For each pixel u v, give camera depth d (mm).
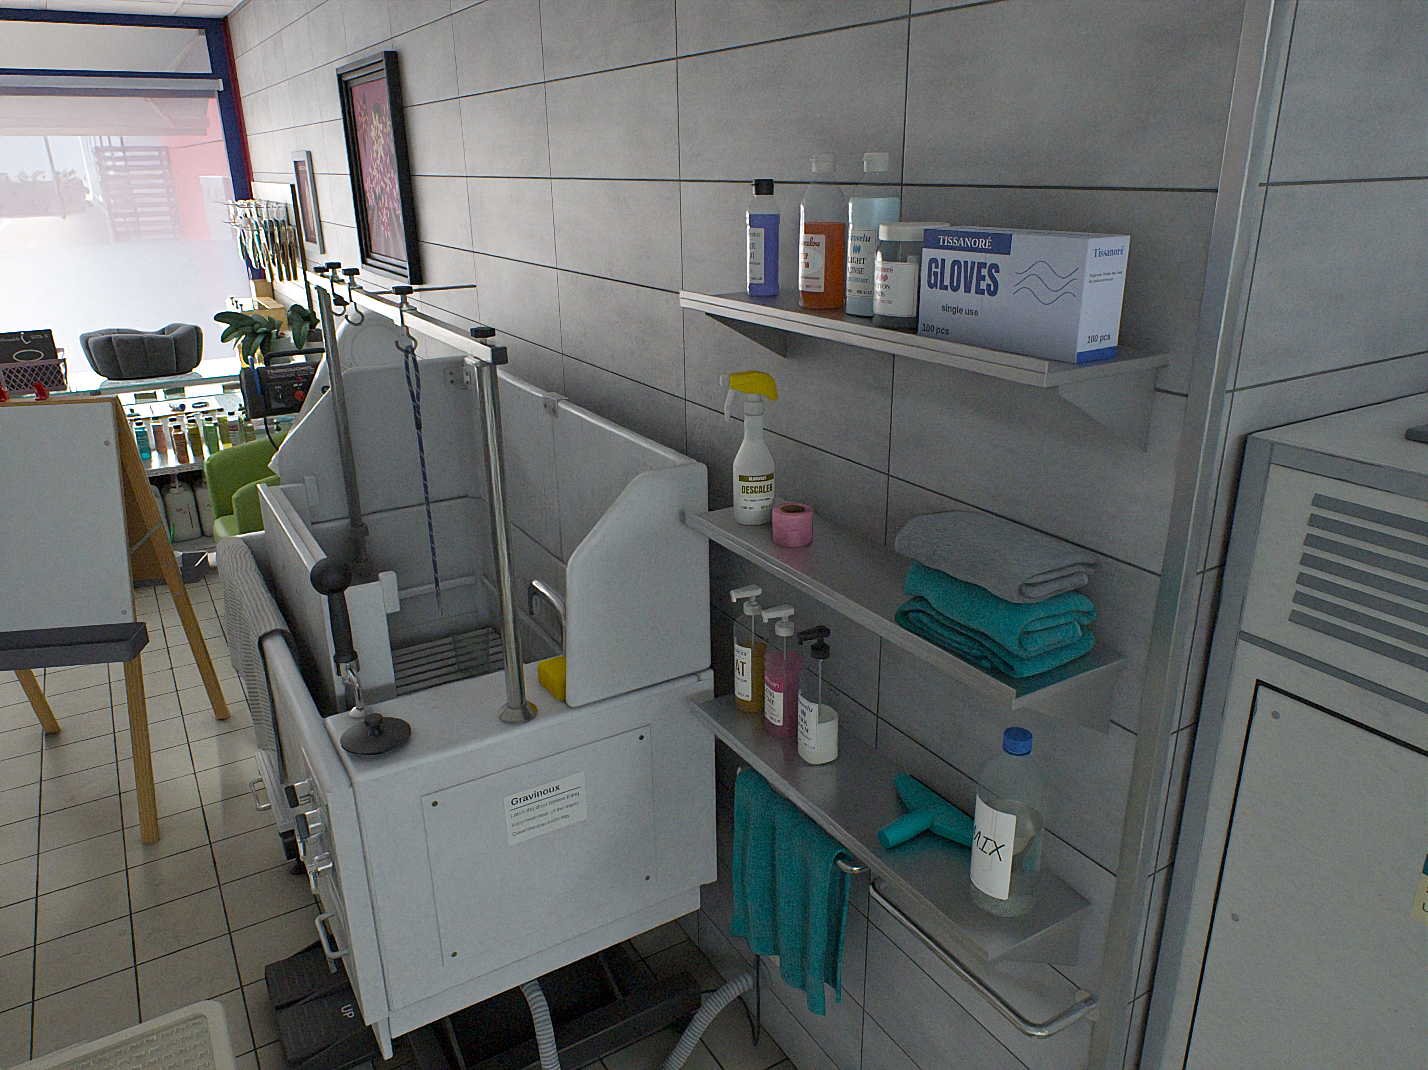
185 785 3098
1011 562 1109
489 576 2952
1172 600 1105
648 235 1970
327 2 3732
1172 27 986
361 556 2755
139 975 2372
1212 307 1002
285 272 5068
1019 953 1260
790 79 1504
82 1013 2268
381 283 3834
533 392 2364
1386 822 1010
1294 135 975
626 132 1967
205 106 7073
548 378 2559
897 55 1308
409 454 2781
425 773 1649
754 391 1555
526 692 1834
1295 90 957
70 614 2759
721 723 1721
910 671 1526
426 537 2870
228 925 2524
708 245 1788
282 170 5130
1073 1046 1376
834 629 1678
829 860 1604
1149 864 1232
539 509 2478
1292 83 952
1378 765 1006
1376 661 992
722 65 1648
